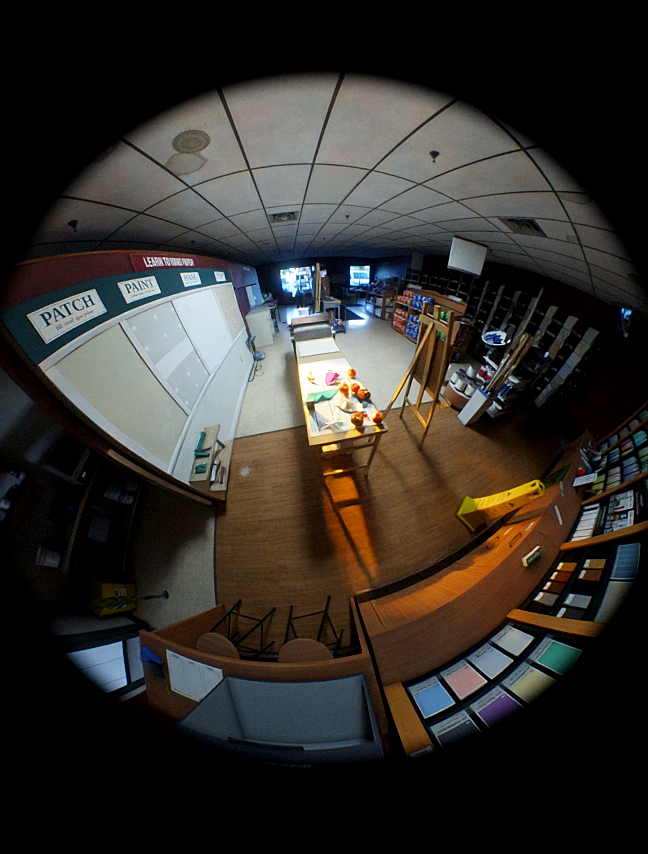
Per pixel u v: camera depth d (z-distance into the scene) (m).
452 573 0.667
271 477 1.719
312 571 1.090
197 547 1.151
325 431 1.056
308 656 0.348
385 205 1.154
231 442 1.688
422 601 0.521
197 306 1.383
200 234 1.287
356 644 0.610
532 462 1.407
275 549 1.220
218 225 1.240
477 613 0.296
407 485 1.562
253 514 1.442
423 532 1.222
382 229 2.238
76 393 0.268
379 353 3.521
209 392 1.666
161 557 0.982
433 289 4.499
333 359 1.691
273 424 2.240
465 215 0.785
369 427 1.058
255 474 1.745
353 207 1.316
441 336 2.969
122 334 0.524
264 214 1.327
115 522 0.943
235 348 2.570
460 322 2.470
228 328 2.274
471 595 0.375
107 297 0.338
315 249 4.892
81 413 0.304
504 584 0.339
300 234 2.691
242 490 1.614
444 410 2.244
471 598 0.364
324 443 1.004
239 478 1.711
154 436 0.819
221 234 1.600
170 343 1.018
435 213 1.029
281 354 3.731
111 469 1.241
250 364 3.322
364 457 1.830
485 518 0.977
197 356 1.451
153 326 0.792
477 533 1.080
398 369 3.040
